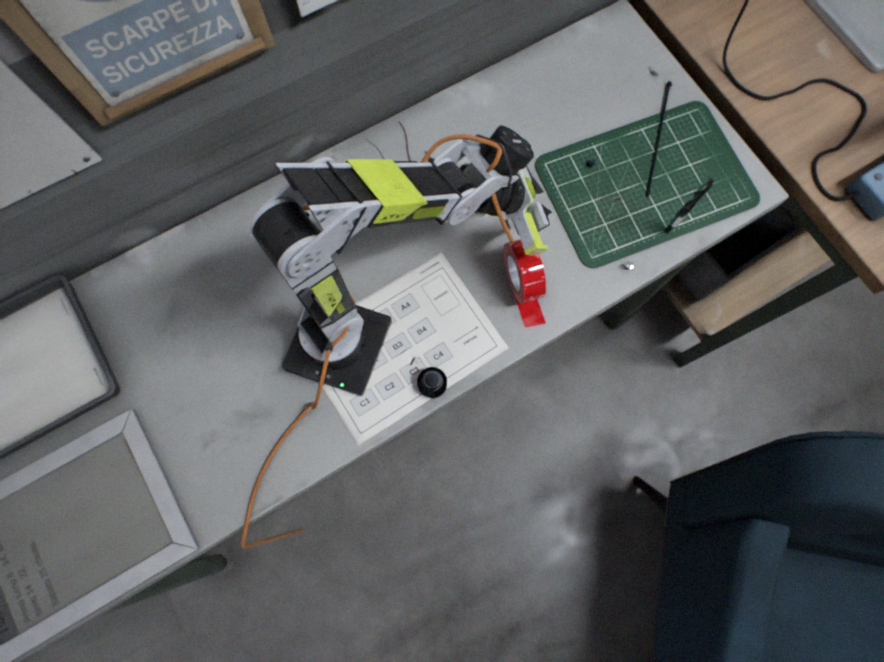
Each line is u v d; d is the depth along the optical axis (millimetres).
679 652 1313
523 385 1873
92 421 936
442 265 1014
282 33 801
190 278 1001
